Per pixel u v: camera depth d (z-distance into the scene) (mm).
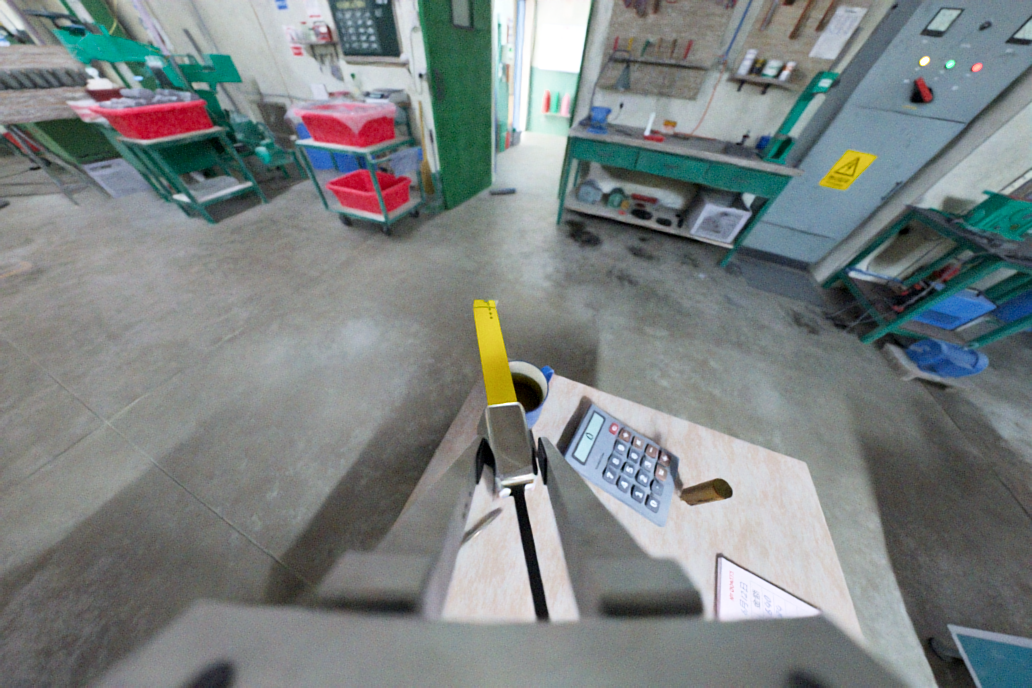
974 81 1290
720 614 277
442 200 2623
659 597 50
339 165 3347
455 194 2646
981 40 1202
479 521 336
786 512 354
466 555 311
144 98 1783
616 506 355
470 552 313
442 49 1822
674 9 1699
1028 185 1358
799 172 1606
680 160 1838
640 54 1893
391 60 2538
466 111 2295
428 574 56
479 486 365
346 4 2367
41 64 2206
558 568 307
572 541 76
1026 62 1190
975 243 1240
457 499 92
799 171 1602
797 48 1611
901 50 1320
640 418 446
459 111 2222
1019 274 1763
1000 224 1303
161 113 1827
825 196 1863
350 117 1583
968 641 653
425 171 2768
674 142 1880
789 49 1627
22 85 2068
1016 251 1199
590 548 68
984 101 1318
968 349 1340
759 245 2283
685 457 404
